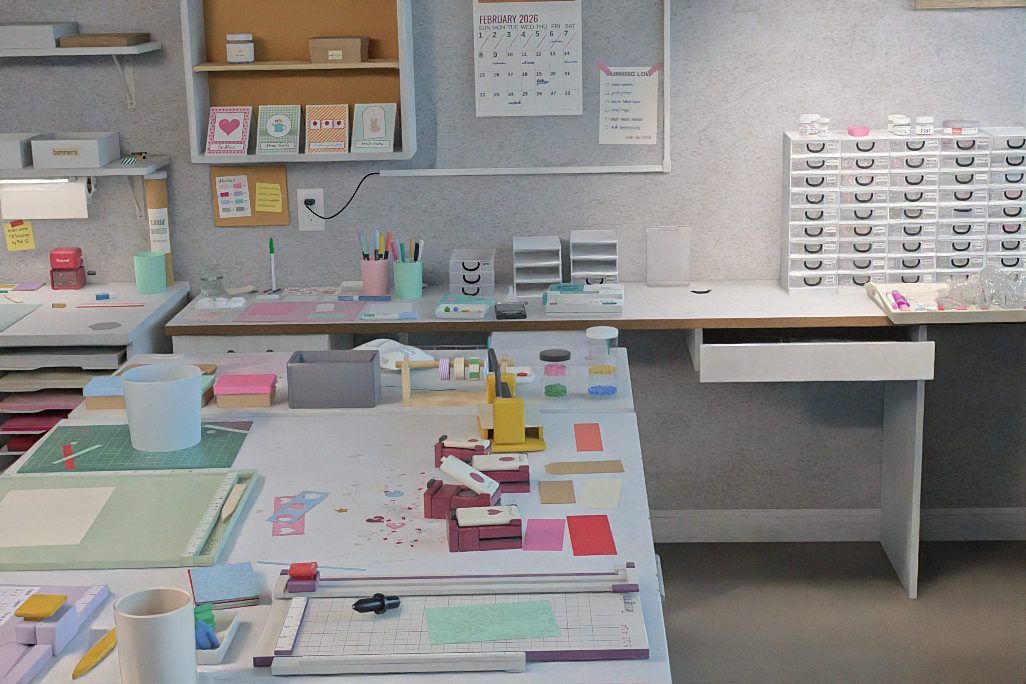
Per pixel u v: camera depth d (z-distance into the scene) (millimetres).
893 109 4201
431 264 4345
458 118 4249
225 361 2876
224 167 4294
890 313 3789
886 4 4139
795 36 4167
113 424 2502
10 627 1721
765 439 4426
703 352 3831
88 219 4351
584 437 2376
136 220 4347
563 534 1983
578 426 2432
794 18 4156
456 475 2032
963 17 4140
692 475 4459
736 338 4198
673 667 3714
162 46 4234
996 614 3968
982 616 3958
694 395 4404
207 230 4346
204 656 1639
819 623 3937
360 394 2553
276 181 4298
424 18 4191
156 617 1524
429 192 4299
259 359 2884
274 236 4343
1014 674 3643
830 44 4168
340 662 1603
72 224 4356
